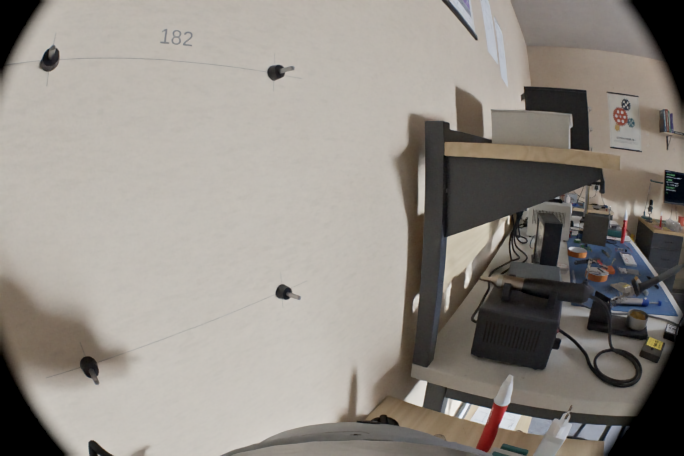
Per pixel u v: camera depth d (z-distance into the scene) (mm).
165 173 192
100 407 148
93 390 146
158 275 193
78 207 145
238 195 243
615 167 293
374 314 432
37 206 122
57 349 129
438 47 544
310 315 325
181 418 204
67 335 136
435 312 490
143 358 182
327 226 333
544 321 428
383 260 434
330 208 334
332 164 329
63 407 123
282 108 268
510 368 468
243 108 236
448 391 503
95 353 152
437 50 540
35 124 114
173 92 187
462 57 673
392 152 425
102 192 158
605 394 320
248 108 240
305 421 335
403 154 451
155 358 190
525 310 470
